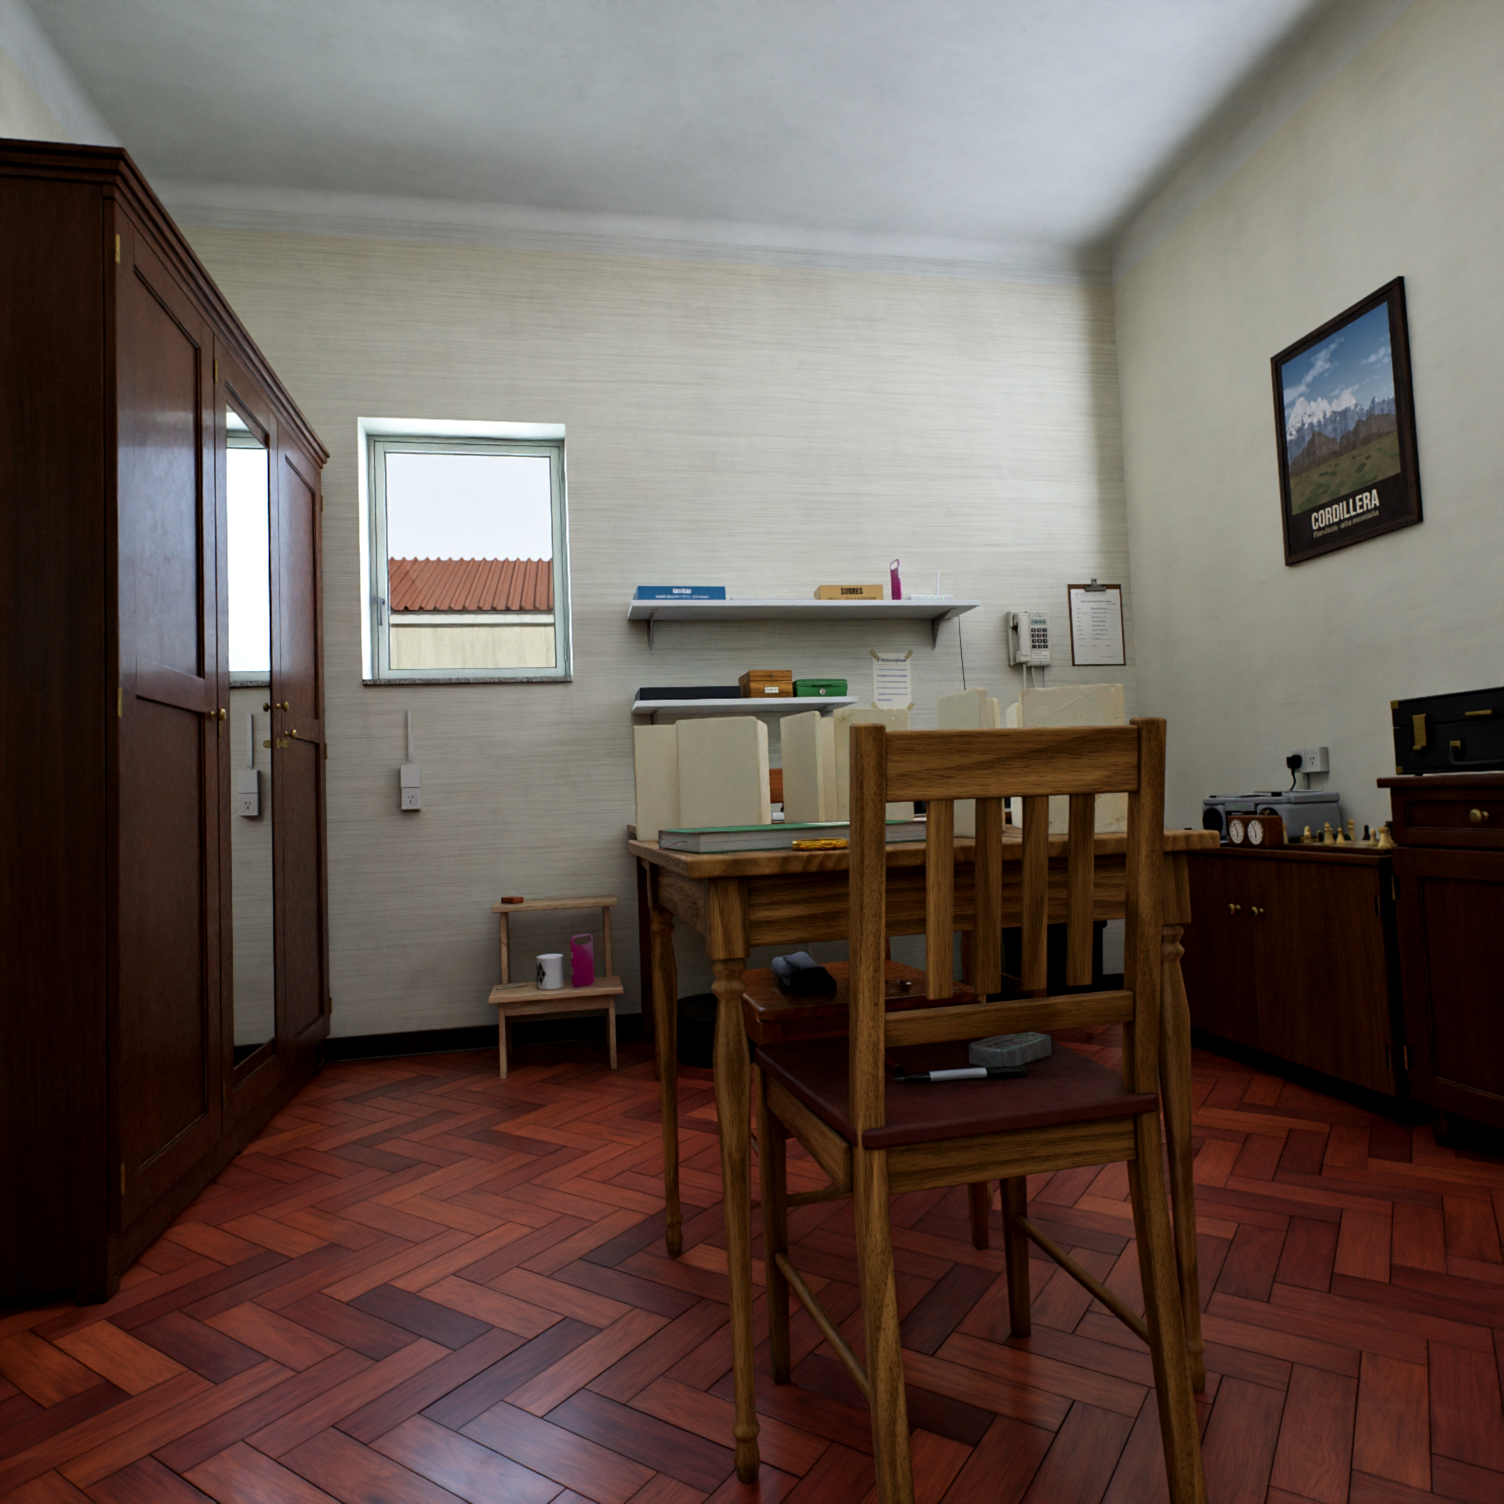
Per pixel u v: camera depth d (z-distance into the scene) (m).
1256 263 3.137
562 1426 1.271
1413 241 2.564
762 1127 1.354
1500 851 1.914
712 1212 1.915
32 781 1.673
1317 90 2.868
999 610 3.767
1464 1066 2.009
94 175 1.745
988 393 3.813
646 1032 3.332
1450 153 2.452
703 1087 2.758
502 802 3.369
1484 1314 1.445
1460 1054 2.017
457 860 3.329
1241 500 3.238
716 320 3.620
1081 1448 1.187
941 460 3.758
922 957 3.623
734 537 3.583
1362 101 2.711
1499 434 2.346
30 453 1.703
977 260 3.838
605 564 3.487
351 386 3.357
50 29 2.614
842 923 1.220
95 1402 1.365
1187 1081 1.304
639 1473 1.175
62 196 1.738
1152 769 1.081
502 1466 1.198
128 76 2.789
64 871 1.674
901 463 3.726
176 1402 1.357
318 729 3.092
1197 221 3.416
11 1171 1.632
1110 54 2.857
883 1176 1.026
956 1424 1.242
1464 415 2.435
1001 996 3.662
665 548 3.532
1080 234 3.781
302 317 3.339
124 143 3.062
